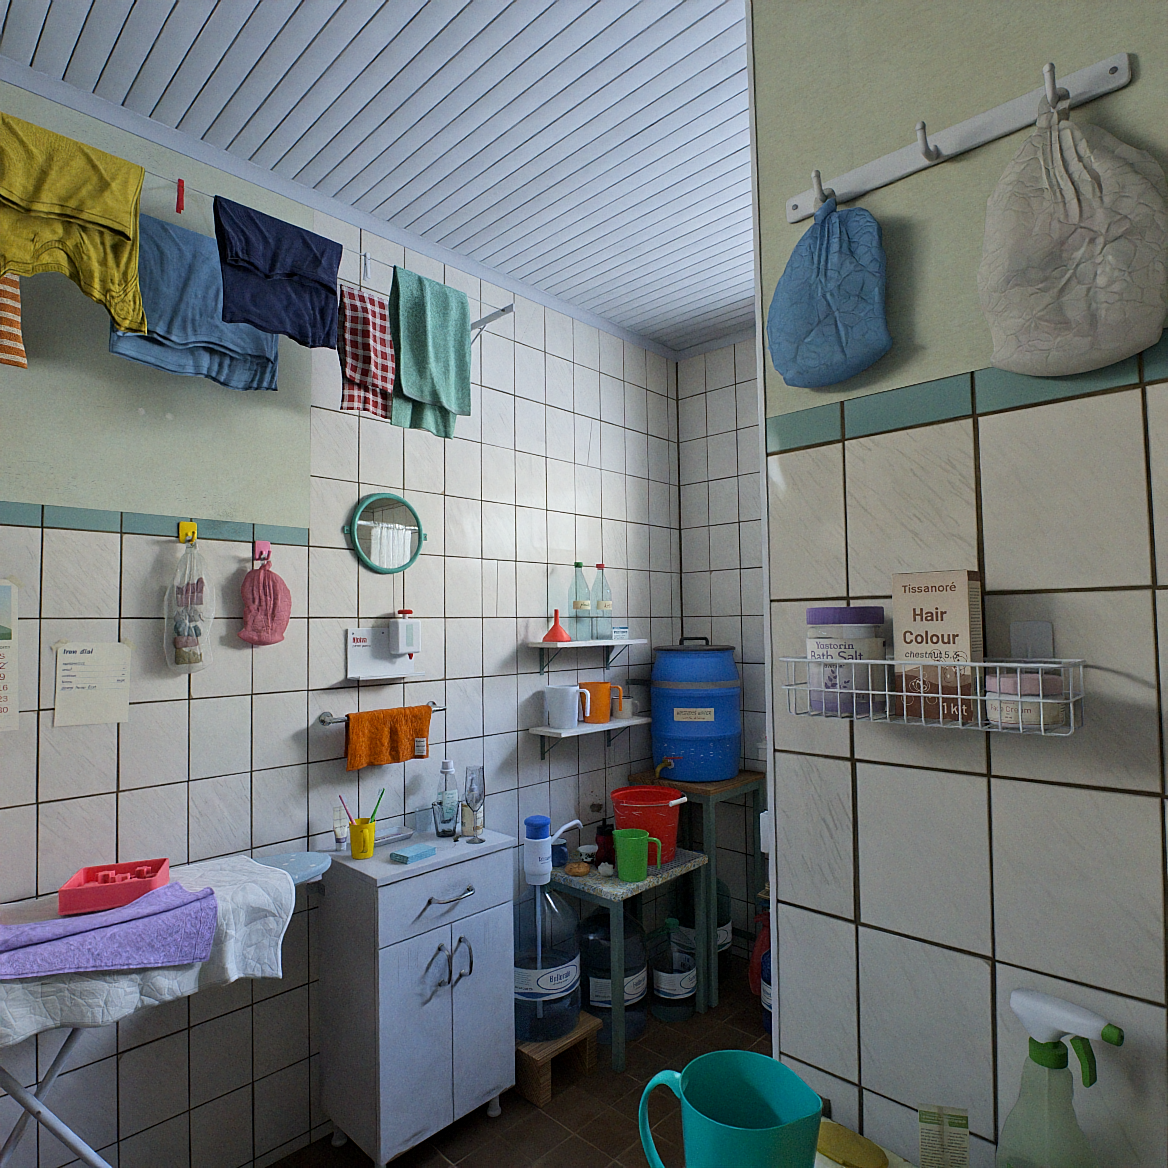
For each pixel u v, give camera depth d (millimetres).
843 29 933
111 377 1698
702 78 1652
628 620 3057
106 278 1397
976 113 819
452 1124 2046
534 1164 1886
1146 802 696
